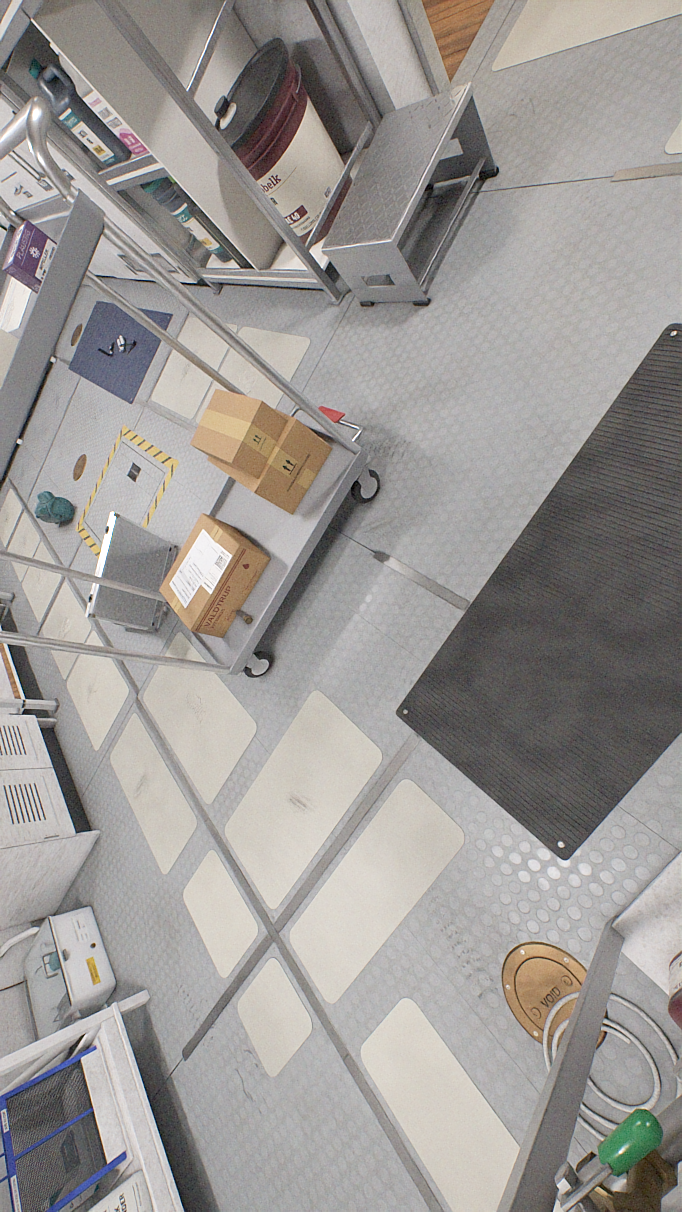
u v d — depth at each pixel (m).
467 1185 0.850
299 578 1.435
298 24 1.232
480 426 1.141
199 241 2.014
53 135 1.596
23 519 3.301
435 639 1.105
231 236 1.581
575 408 1.004
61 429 3.166
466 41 1.434
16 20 1.133
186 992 1.393
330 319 1.585
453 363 1.228
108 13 0.949
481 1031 0.885
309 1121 1.068
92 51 1.179
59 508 2.645
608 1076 0.758
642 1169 0.288
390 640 1.184
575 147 1.126
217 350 2.028
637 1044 0.738
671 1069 0.714
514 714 0.957
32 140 0.560
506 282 1.174
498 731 0.970
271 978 1.209
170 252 1.974
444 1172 0.877
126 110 1.271
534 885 0.877
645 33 1.070
